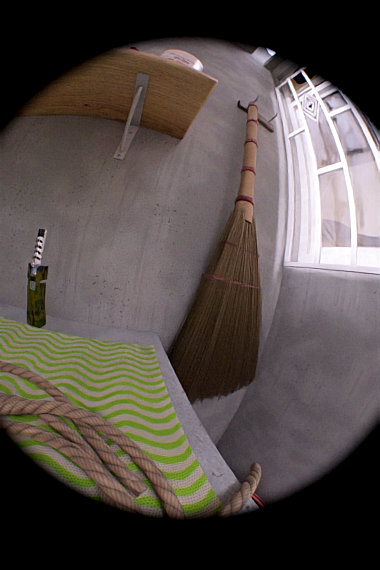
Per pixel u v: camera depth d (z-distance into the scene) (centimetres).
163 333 30.9
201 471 5.3
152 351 21.6
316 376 26.1
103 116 18.8
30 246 18.8
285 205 42.6
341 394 18.2
